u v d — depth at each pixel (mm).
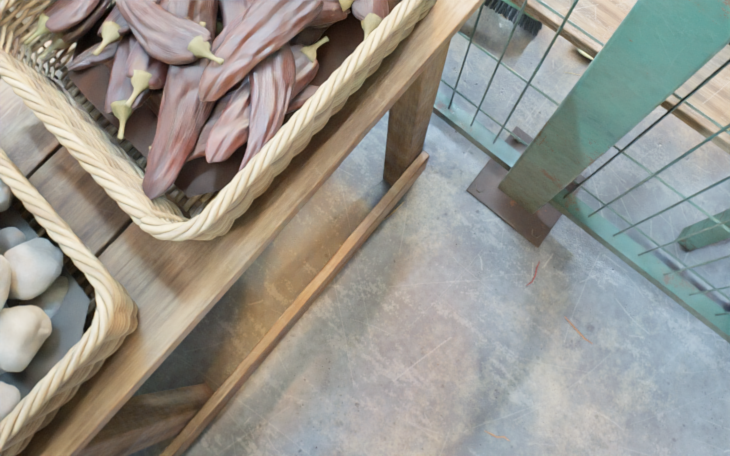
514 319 1109
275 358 1090
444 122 1278
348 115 562
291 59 494
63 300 462
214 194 527
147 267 507
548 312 1112
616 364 1069
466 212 1197
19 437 399
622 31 621
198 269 506
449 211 1198
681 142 1245
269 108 471
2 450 381
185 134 475
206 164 505
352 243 996
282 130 447
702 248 1152
